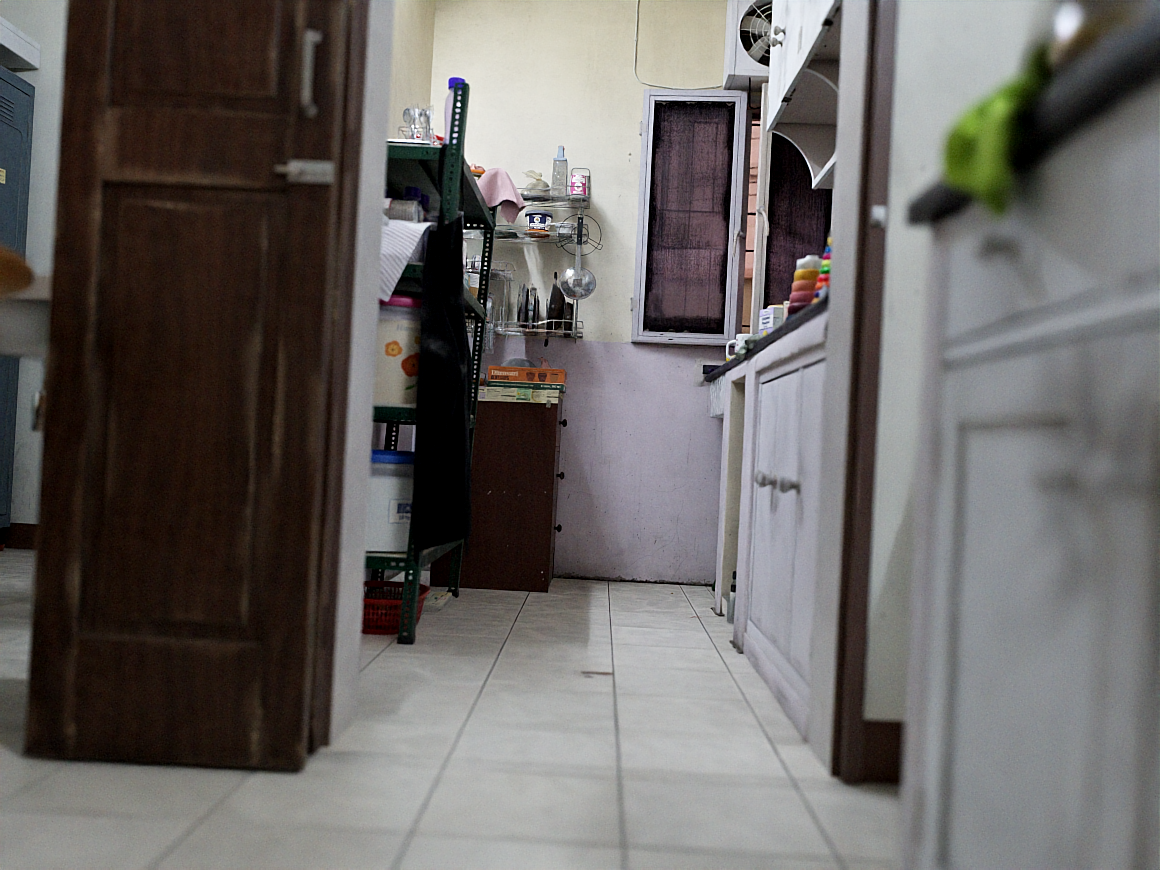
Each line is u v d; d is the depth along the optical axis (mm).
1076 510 794
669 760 1862
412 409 2794
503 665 2585
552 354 4356
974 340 1032
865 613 1780
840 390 1883
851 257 1851
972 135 915
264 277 1690
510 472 3909
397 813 1529
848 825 1577
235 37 1691
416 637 2892
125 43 1697
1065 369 825
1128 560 713
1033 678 874
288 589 1677
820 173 3348
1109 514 742
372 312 1991
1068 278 828
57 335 1683
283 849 1376
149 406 1686
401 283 3153
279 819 1481
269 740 1674
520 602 3628
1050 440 865
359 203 1846
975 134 915
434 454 2701
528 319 4152
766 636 2574
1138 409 710
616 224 4356
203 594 1682
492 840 1444
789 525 2344
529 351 4358
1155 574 687
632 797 1653
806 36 2822
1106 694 734
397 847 1402
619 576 4339
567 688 2375
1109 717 728
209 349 1686
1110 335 755
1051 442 863
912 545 1794
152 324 1687
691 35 4358
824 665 1898
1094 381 776
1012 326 970
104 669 1677
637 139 4358
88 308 1683
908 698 1176
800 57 2901
